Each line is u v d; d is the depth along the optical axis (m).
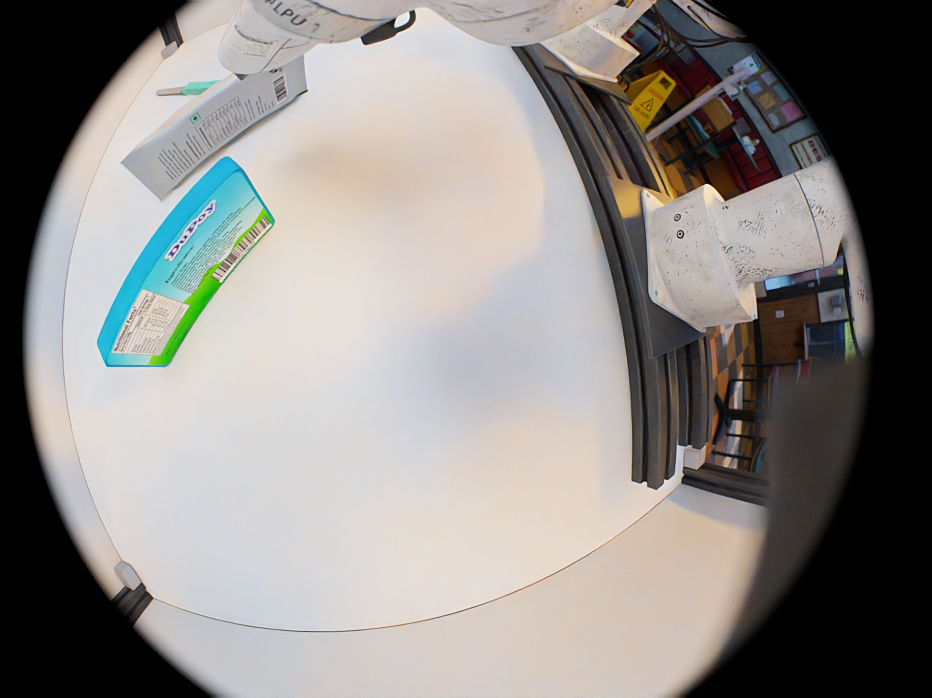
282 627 0.139
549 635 0.134
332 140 0.192
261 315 0.172
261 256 0.174
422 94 0.218
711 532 0.161
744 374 1.710
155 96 0.117
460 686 0.093
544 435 0.220
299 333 0.179
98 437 0.103
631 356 0.243
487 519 0.203
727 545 0.127
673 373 0.220
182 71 0.128
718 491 0.210
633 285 0.227
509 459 0.211
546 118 0.257
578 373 0.233
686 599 0.102
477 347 0.211
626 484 0.245
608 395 0.242
